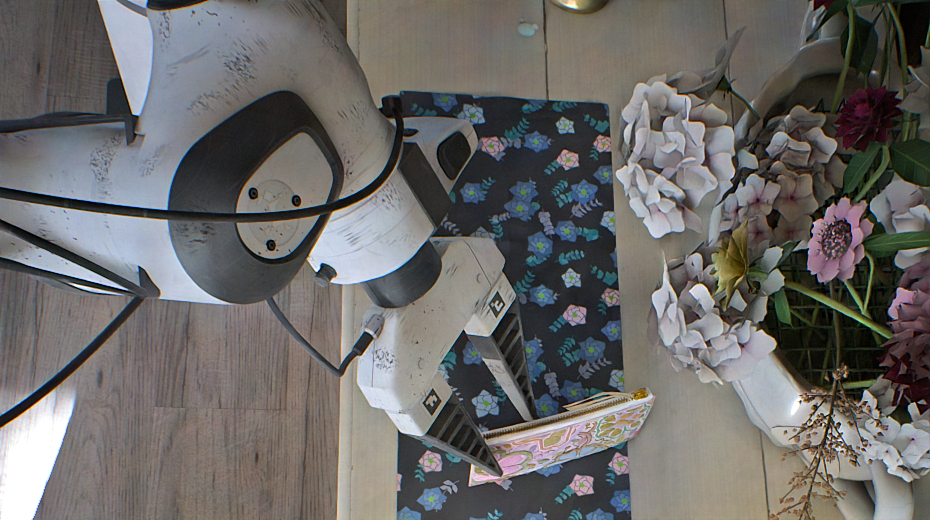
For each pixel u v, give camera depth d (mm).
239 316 1968
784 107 1022
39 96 2045
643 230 1097
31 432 1860
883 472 853
